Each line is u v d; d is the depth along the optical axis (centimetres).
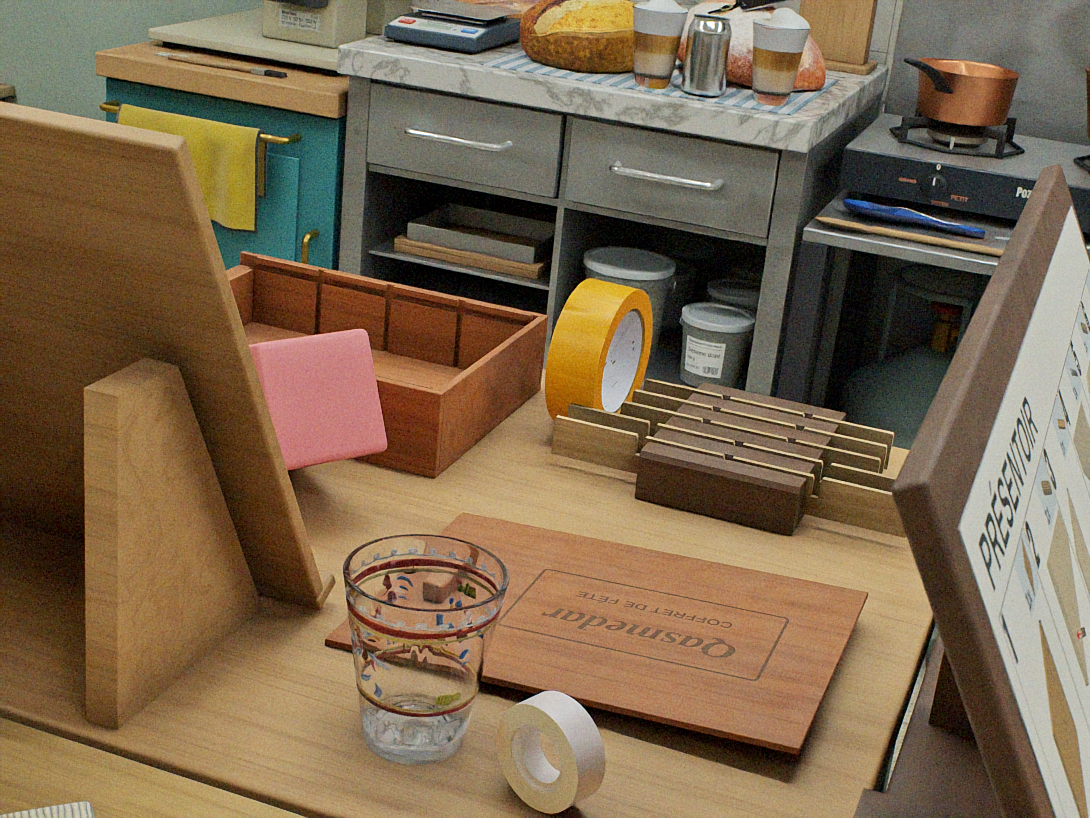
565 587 95.7
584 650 88.6
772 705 84.0
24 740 77.9
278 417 96.5
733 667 87.6
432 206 293.0
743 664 87.9
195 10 338.6
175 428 78.3
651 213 248.0
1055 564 52.9
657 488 109.9
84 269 75.8
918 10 286.4
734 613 93.5
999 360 53.5
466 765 79.5
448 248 269.1
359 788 76.9
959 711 86.4
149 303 75.9
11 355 83.7
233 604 88.1
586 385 115.1
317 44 280.4
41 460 90.7
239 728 80.5
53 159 70.7
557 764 80.3
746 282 278.5
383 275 279.4
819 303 245.0
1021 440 53.1
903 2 287.2
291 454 96.8
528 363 124.0
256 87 263.9
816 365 308.0
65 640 86.6
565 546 101.0
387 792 76.8
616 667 87.0
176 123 267.2
